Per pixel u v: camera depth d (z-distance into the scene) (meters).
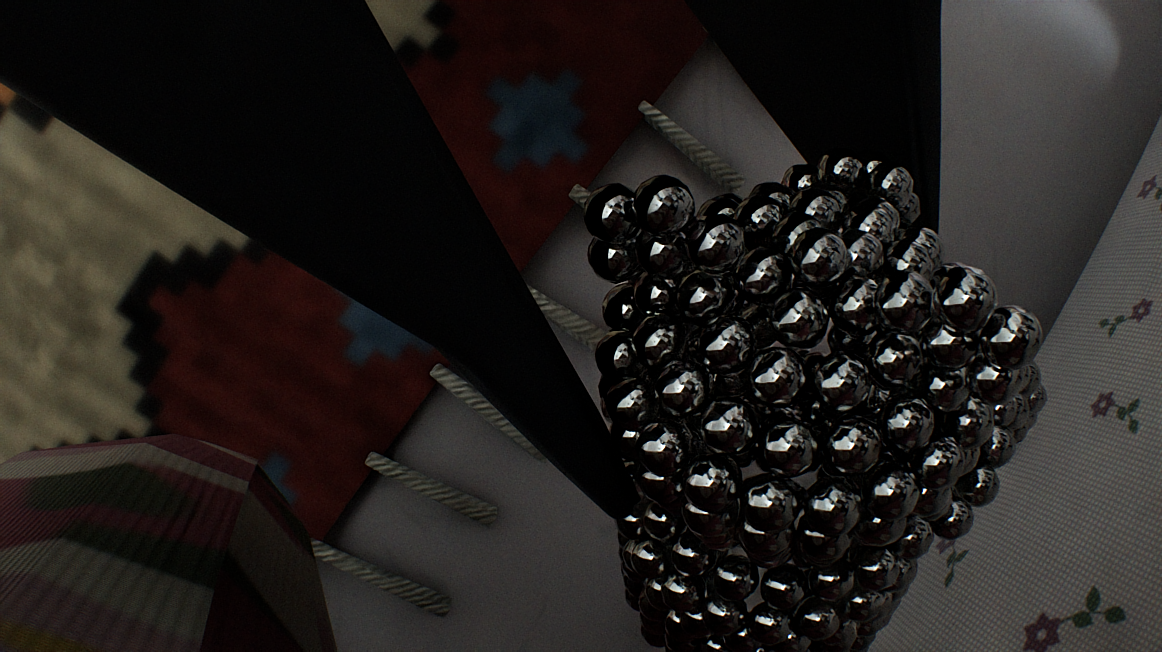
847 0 0.092
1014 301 0.314
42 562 0.071
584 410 0.084
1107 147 0.318
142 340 0.240
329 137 0.060
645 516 0.102
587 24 0.257
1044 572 0.193
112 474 0.103
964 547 0.222
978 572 0.209
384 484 0.267
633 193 0.079
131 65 0.051
